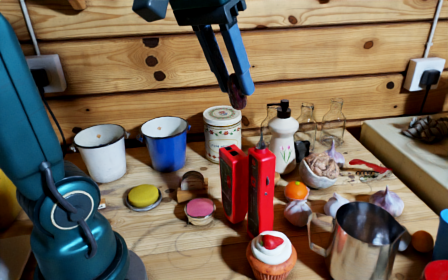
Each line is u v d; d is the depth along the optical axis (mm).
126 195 681
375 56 856
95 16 715
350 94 901
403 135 779
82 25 720
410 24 832
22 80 265
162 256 534
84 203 339
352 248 428
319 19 788
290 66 836
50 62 717
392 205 580
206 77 819
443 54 881
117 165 718
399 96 926
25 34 713
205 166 772
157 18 298
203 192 645
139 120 850
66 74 767
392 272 493
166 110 847
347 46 831
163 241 563
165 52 774
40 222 319
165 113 850
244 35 782
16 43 254
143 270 453
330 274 479
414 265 504
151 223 604
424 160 679
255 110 883
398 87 911
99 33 733
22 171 287
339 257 451
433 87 889
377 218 485
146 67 785
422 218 595
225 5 329
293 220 567
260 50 804
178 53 780
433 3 808
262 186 482
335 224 454
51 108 801
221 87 440
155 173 751
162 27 746
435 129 738
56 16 704
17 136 275
